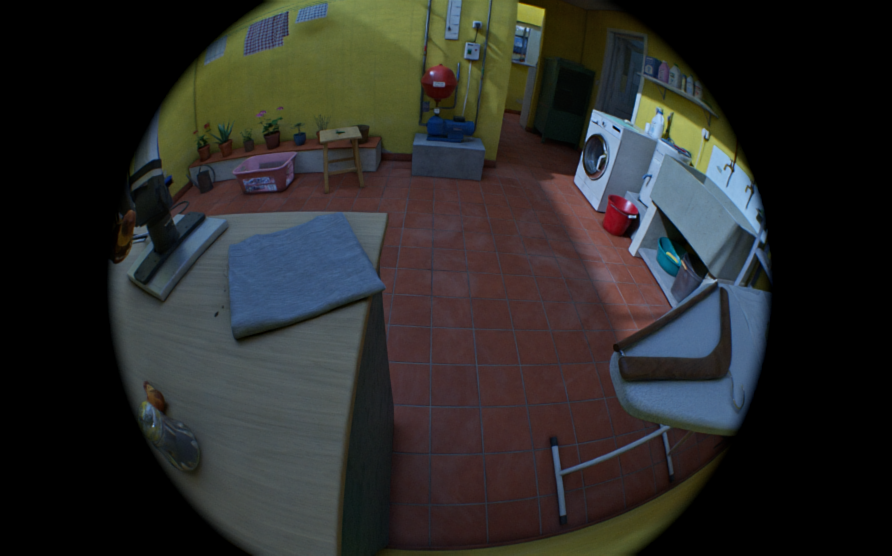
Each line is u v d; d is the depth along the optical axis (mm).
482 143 2551
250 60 1858
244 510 169
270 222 479
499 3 1680
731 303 405
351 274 388
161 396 210
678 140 1800
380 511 575
